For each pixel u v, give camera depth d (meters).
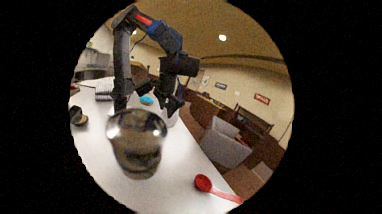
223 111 1.869
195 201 0.066
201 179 0.120
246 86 1.356
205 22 0.704
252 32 0.386
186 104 4.060
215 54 1.745
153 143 0.071
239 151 0.567
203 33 1.047
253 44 0.575
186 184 0.104
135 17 0.088
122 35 0.112
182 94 4.378
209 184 0.102
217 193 0.071
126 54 0.160
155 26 0.113
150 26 0.112
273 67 0.583
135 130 0.071
